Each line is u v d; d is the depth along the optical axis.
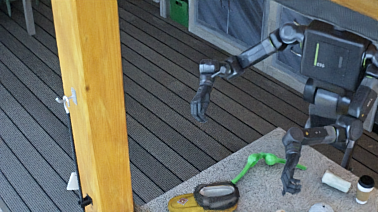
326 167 2.146
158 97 4.273
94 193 1.689
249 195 2.013
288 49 4.260
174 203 1.922
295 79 4.324
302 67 2.359
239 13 4.573
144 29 5.303
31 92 4.356
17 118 4.022
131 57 4.825
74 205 3.249
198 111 2.119
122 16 5.565
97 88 1.479
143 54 4.868
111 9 1.389
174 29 5.307
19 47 4.996
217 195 1.967
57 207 3.251
